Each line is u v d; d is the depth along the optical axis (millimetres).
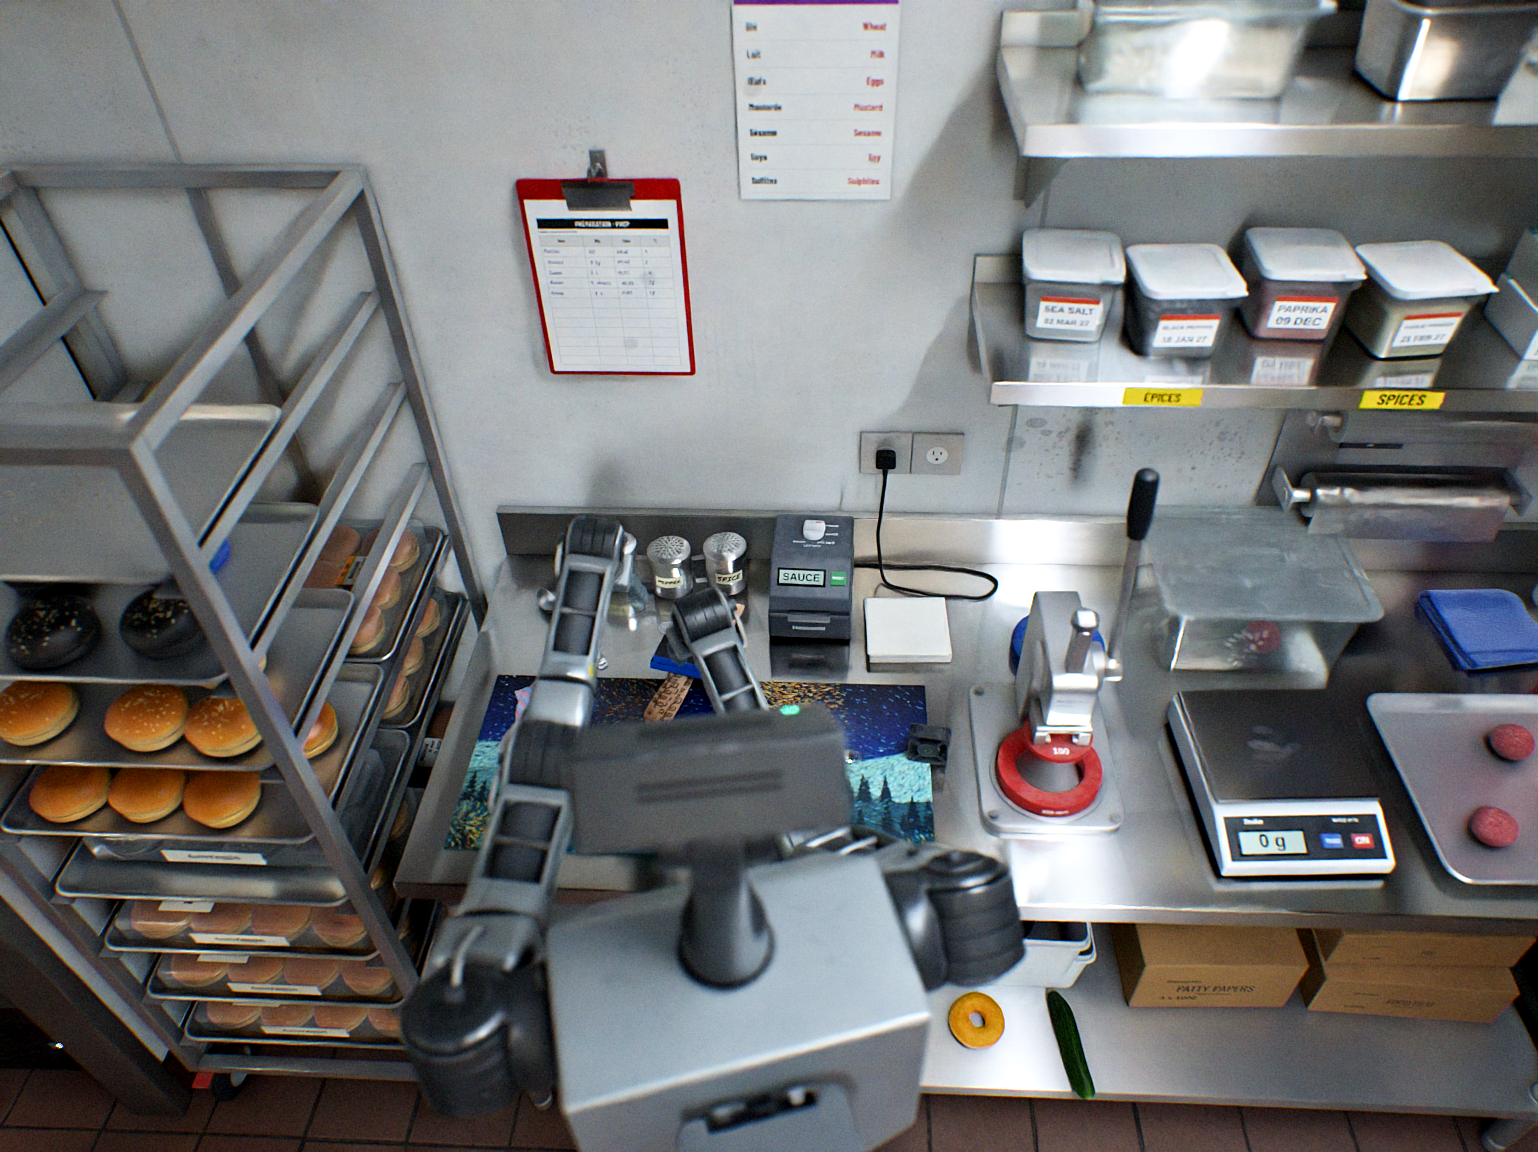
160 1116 2112
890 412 1760
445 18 1384
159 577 1140
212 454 1340
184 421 1386
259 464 1291
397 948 1675
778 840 1254
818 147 1468
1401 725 1645
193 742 1376
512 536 1950
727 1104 853
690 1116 851
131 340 1737
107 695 1483
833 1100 829
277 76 1444
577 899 1482
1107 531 1874
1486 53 1153
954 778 1592
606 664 1768
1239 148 1166
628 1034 835
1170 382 1375
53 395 1721
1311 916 1422
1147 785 1575
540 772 1155
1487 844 1488
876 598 1846
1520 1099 1881
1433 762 1593
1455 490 1704
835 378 1721
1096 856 1489
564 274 1590
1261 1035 1971
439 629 2027
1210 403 1386
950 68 1395
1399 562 1888
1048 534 1885
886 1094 921
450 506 1899
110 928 1735
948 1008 2022
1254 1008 2008
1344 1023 1984
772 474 1857
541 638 1820
